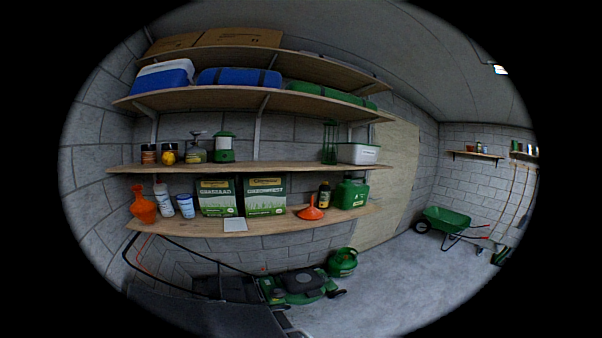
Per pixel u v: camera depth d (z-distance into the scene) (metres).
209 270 0.789
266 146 0.802
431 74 0.555
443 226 1.181
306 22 0.314
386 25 0.211
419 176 1.568
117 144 0.342
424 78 0.661
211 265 0.792
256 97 0.531
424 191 1.776
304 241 1.050
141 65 0.206
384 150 1.163
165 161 0.416
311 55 0.474
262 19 0.268
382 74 0.827
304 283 0.717
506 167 0.527
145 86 0.269
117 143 0.341
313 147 0.906
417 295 0.413
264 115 0.757
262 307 0.194
